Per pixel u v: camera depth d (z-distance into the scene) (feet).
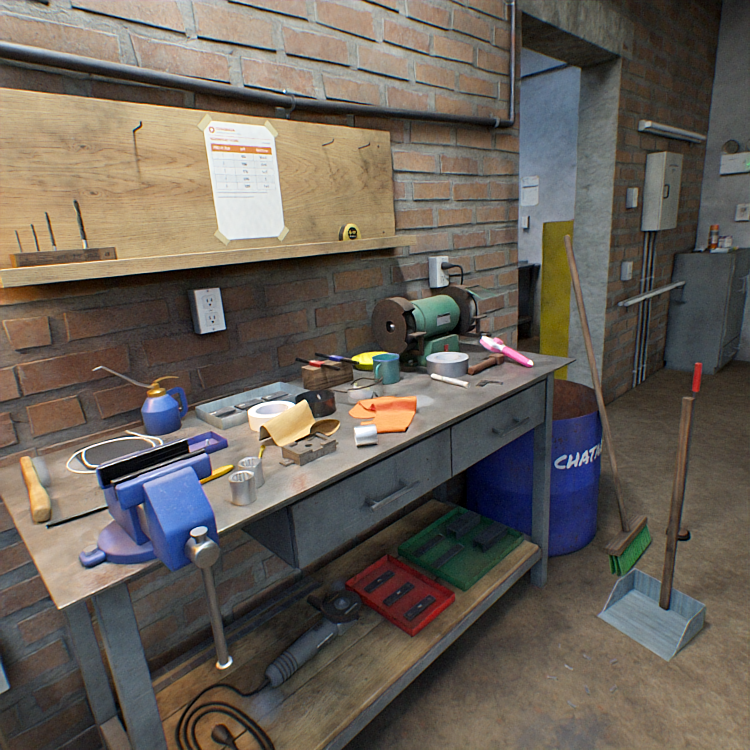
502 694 4.803
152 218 4.027
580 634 5.430
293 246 4.610
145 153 3.915
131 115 3.805
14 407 3.675
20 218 3.433
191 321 4.500
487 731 4.464
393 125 5.783
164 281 4.267
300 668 4.455
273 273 5.007
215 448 3.643
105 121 3.692
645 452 9.421
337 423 3.939
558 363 5.272
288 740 3.827
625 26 9.398
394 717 4.649
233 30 4.333
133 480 2.122
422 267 6.520
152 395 4.003
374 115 5.471
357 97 5.363
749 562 6.348
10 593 3.835
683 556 6.539
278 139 4.690
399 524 6.514
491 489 6.773
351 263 5.692
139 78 3.806
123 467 2.302
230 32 4.318
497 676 4.996
